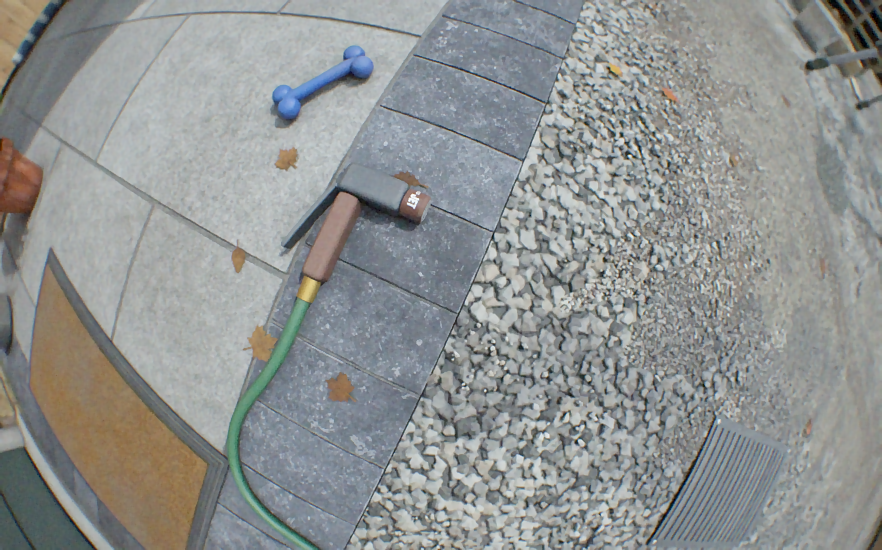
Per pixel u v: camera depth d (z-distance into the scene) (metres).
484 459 0.352
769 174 0.374
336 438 0.355
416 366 0.361
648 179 0.380
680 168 0.373
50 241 0.395
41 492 0.277
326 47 0.405
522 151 0.382
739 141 0.382
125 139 0.406
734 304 0.357
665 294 0.363
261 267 0.376
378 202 0.346
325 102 0.395
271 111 0.396
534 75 0.393
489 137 0.385
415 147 0.385
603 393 0.356
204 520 0.335
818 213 0.365
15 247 0.403
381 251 0.373
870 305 0.336
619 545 0.332
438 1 0.410
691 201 0.371
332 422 0.357
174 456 0.342
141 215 0.388
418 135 0.386
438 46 0.400
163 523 0.330
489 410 0.358
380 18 0.408
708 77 0.395
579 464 0.349
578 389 0.357
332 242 0.341
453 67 0.399
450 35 0.402
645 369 0.357
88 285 0.381
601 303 0.367
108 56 0.442
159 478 0.338
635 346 0.359
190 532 0.333
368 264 0.372
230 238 0.380
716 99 0.390
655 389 0.354
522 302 0.369
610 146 0.384
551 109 0.391
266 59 0.407
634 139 0.385
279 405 0.359
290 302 0.371
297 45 0.408
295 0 0.420
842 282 0.348
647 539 0.330
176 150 0.397
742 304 0.357
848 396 0.319
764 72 0.399
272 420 0.357
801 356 0.341
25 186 0.354
